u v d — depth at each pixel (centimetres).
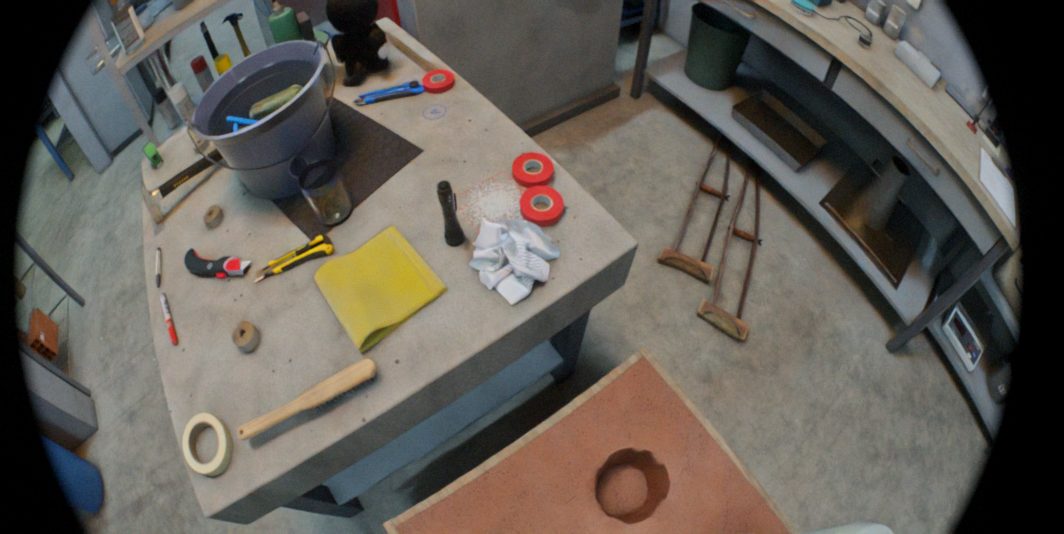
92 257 173.3
